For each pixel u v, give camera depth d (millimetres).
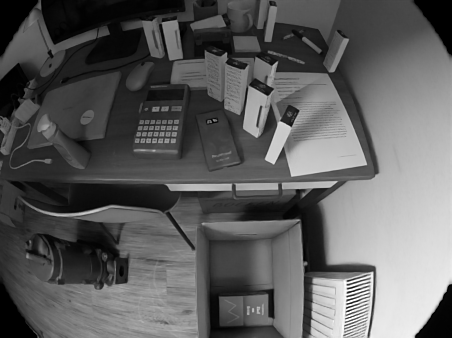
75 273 668
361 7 445
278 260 954
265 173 469
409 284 322
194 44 615
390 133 466
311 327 590
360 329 399
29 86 557
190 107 530
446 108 232
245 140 498
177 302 995
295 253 712
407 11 234
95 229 1122
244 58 586
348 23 559
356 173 472
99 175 462
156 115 471
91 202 717
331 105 543
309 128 512
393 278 398
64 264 601
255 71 445
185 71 563
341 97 558
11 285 821
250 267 1070
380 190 520
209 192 911
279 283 904
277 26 682
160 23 694
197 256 654
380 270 468
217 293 1017
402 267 372
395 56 378
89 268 778
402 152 420
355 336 424
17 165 468
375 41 446
